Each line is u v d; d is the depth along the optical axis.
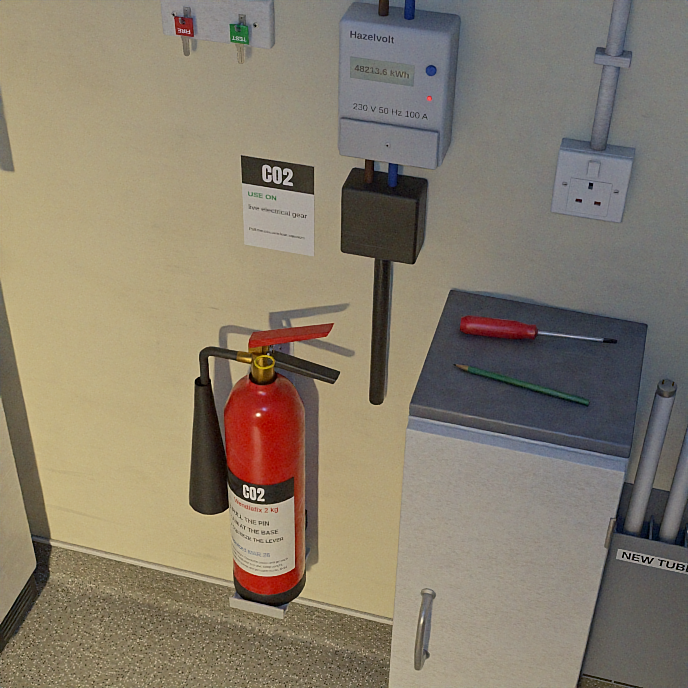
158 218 1.665
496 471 1.413
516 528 1.462
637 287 1.521
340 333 1.701
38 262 1.778
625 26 1.305
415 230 1.495
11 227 1.750
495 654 1.618
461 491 1.449
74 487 2.076
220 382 1.825
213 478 1.803
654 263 1.493
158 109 1.556
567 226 1.495
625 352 1.494
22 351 1.904
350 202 1.495
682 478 1.637
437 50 1.335
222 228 1.645
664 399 1.564
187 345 1.797
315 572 2.038
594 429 1.383
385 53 1.354
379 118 1.406
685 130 1.376
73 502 2.102
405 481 1.465
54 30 1.526
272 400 1.667
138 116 1.571
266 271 1.670
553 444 1.392
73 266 1.763
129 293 1.765
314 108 1.491
